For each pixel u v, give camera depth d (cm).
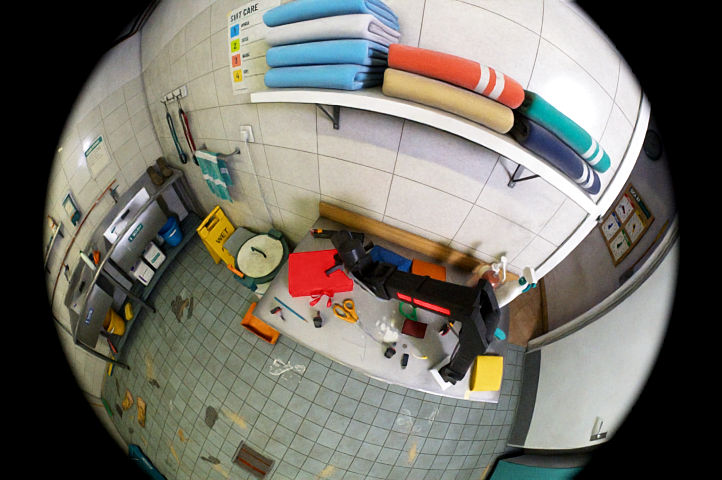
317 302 68.2
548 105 15.6
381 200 76.1
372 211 82.2
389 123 52.5
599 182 16.6
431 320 66.8
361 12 16.8
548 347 100.1
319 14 17.7
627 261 48.5
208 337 121.1
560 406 50.4
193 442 53.7
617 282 57.2
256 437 79.0
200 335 120.1
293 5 15.6
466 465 66.3
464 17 20.7
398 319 66.6
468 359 34.5
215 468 43.6
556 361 82.7
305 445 82.8
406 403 109.5
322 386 114.7
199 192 143.5
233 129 74.5
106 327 55.4
